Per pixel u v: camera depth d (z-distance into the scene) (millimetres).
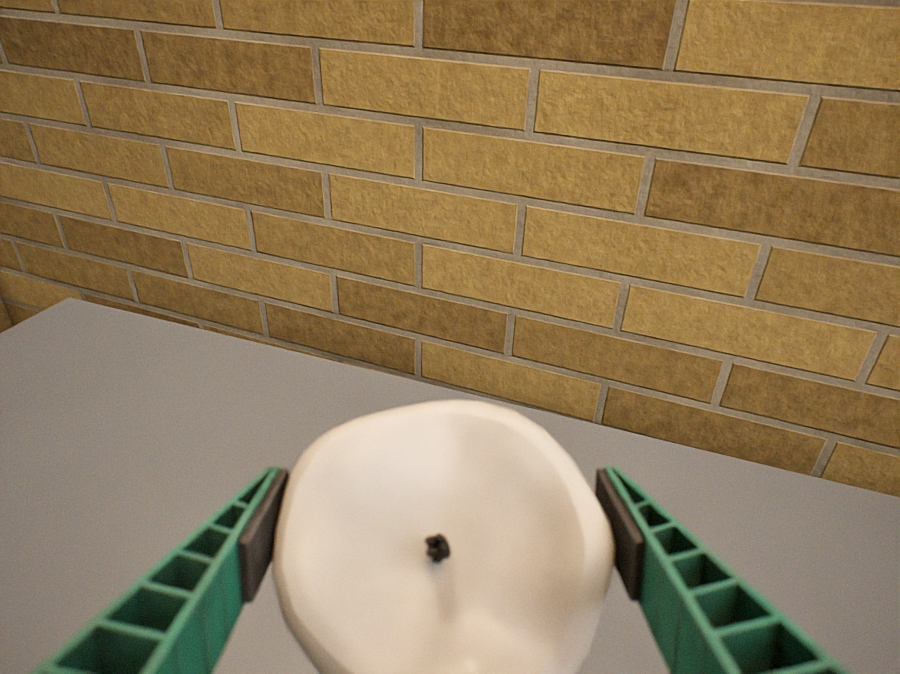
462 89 618
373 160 694
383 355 832
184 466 589
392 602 130
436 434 146
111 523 529
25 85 831
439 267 731
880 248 551
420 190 691
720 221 590
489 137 632
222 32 685
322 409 668
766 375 648
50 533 519
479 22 582
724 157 561
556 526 131
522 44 577
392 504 138
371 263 765
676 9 520
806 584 501
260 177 763
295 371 725
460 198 677
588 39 555
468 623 127
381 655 123
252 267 842
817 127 524
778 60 511
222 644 111
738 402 675
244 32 676
